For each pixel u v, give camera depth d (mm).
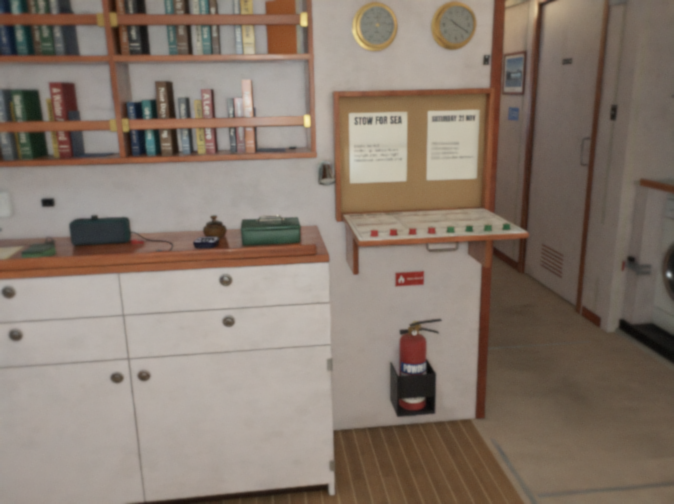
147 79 2116
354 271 2181
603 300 3542
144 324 1888
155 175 2203
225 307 1907
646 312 3470
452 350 2536
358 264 2178
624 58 3228
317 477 2107
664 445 2418
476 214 2218
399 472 2272
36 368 1882
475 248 2331
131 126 1961
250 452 2049
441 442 2459
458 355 2546
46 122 1927
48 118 2109
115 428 1966
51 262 1799
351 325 2450
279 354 1971
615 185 3363
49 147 2134
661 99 3260
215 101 2162
